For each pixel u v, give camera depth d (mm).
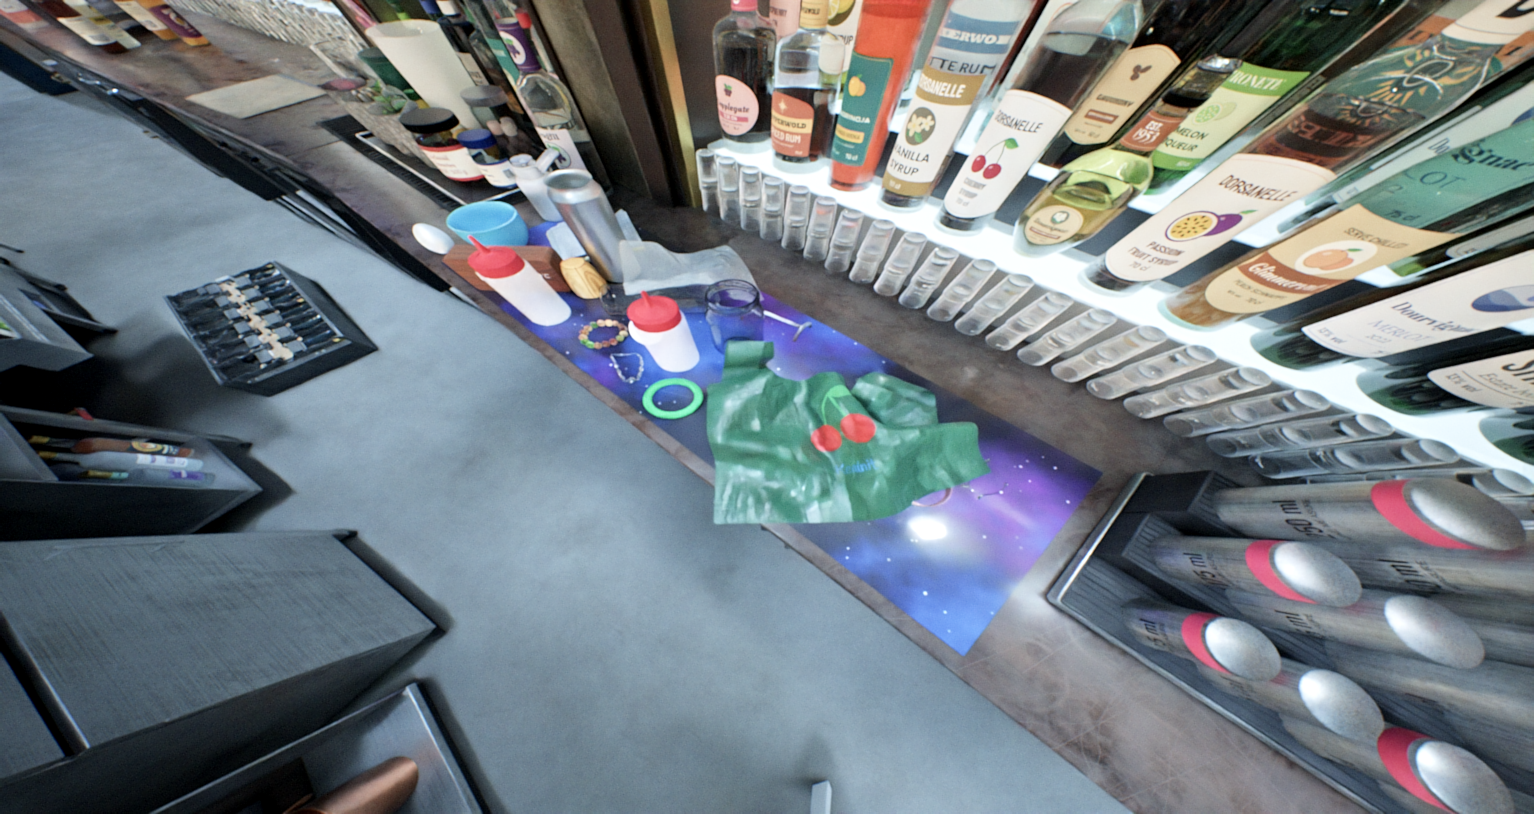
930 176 416
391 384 1592
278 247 2062
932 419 421
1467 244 276
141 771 601
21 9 1062
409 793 862
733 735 1006
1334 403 336
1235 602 295
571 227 433
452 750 975
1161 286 413
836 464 389
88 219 2182
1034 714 289
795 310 512
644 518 1306
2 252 2022
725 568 1223
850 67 369
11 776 455
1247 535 295
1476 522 207
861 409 370
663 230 607
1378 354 302
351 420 1500
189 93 865
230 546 934
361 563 1127
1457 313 256
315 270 1966
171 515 1068
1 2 1038
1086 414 431
